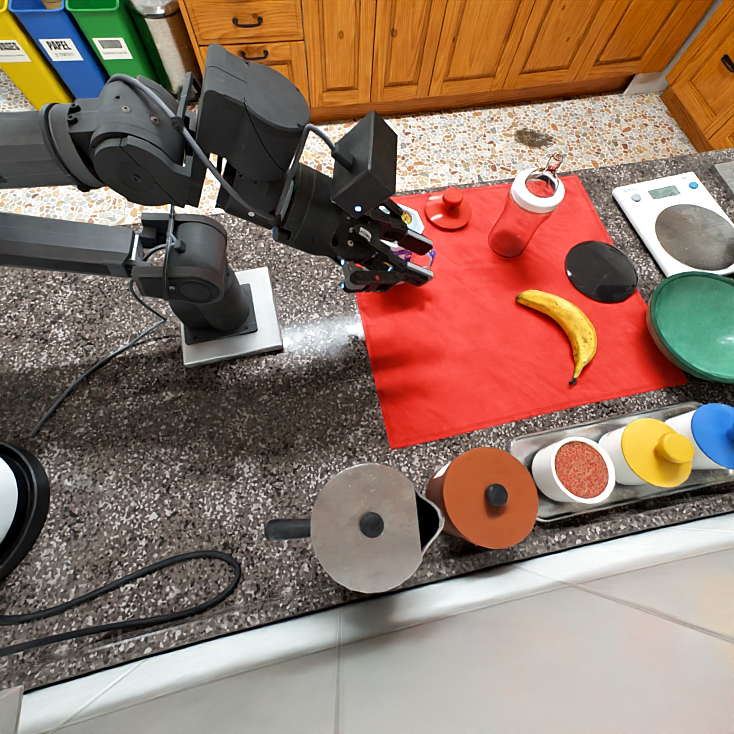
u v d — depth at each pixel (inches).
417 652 9.88
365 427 20.31
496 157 77.51
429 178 74.51
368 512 11.69
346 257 14.49
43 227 14.94
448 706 7.21
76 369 20.68
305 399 20.70
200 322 20.35
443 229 25.34
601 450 17.82
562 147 79.46
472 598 13.40
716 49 73.14
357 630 12.68
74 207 67.74
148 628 16.40
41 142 10.94
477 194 26.62
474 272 24.21
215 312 19.17
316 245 14.17
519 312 23.31
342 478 12.02
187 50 72.06
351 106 76.94
